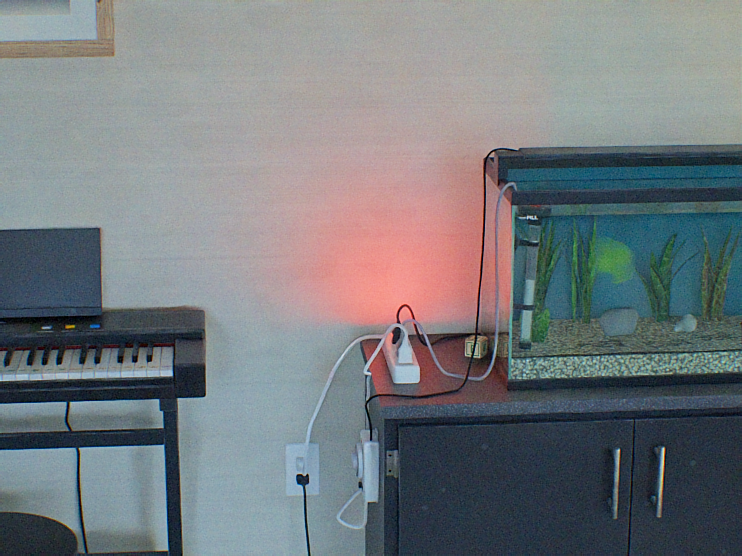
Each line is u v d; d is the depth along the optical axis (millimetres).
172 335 3213
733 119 3396
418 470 3096
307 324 3424
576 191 3025
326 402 3472
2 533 3065
